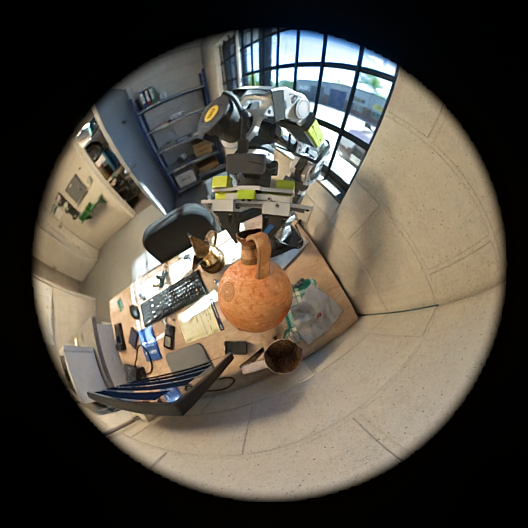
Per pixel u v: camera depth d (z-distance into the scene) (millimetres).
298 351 388
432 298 197
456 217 88
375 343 290
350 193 361
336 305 544
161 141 1043
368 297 483
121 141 396
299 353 363
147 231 450
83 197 607
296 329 523
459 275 106
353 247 468
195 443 106
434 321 153
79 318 613
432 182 114
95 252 1376
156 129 718
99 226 1221
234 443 121
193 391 141
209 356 476
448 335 86
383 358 210
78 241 870
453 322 91
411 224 216
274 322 258
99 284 1251
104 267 1369
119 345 394
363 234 394
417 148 100
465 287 88
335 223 504
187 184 1736
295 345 497
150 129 772
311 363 417
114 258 1432
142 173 852
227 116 91
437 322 141
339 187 448
